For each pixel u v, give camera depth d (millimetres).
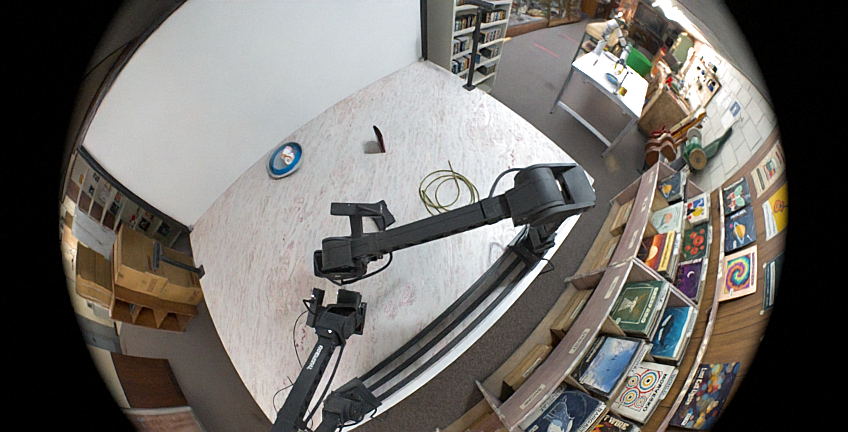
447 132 1057
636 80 1717
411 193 926
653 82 2211
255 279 775
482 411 1127
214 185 883
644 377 513
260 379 591
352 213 519
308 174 979
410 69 1294
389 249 395
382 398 588
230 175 939
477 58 1835
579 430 436
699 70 1093
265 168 1007
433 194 922
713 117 818
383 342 694
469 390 1258
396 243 380
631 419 380
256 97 789
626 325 714
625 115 2434
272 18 564
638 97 1508
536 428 602
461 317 710
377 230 864
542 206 295
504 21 1552
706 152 865
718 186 663
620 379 510
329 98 1114
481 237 844
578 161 2036
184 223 812
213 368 1167
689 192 938
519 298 1532
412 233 375
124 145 295
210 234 857
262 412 1062
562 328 1187
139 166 420
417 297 760
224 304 716
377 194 927
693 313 464
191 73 450
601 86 1552
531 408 626
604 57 1860
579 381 702
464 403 1213
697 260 622
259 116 871
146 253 846
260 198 935
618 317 806
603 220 1759
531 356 1208
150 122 389
